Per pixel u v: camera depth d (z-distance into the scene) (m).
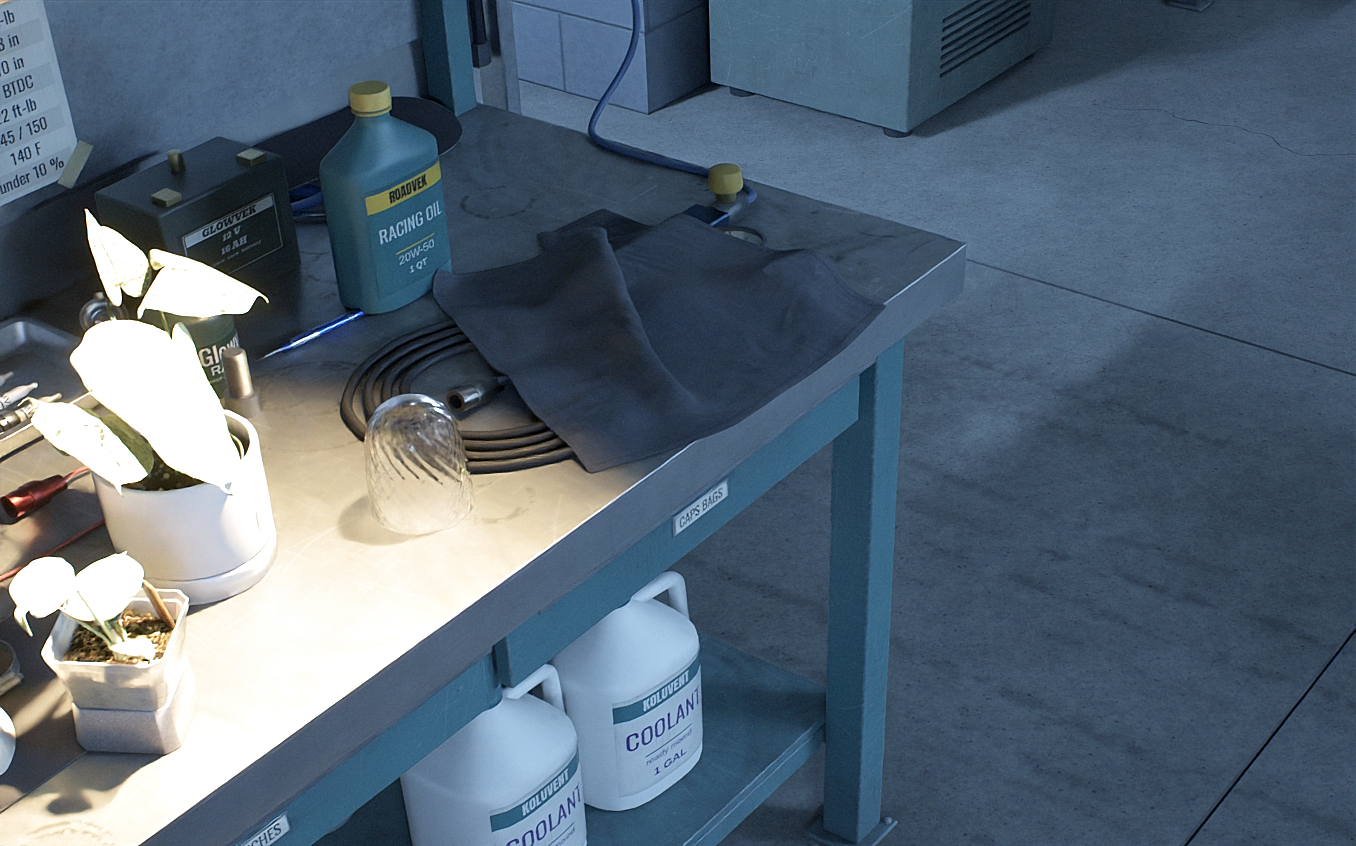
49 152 1.778
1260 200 3.757
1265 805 2.411
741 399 1.664
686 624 2.109
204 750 1.322
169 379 1.381
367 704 1.392
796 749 2.252
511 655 1.603
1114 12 4.569
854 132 4.061
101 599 1.286
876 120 4.010
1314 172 3.850
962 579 2.810
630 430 1.622
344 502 1.559
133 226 1.752
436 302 1.821
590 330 1.746
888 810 2.429
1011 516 2.932
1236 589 2.769
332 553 1.503
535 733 1.951
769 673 2.340
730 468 1.720
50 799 1.286
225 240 1.795
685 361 1.718
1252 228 3.663
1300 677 2.608
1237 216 3.705
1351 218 3.685
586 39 4.152
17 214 1.777
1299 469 3.009
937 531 2.907
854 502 2.045
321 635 1.421
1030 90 4.212
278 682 1.379
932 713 2.575
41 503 1.556
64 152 1.792
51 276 1.846
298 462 1.608
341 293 1.807
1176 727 2.536
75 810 1.276
